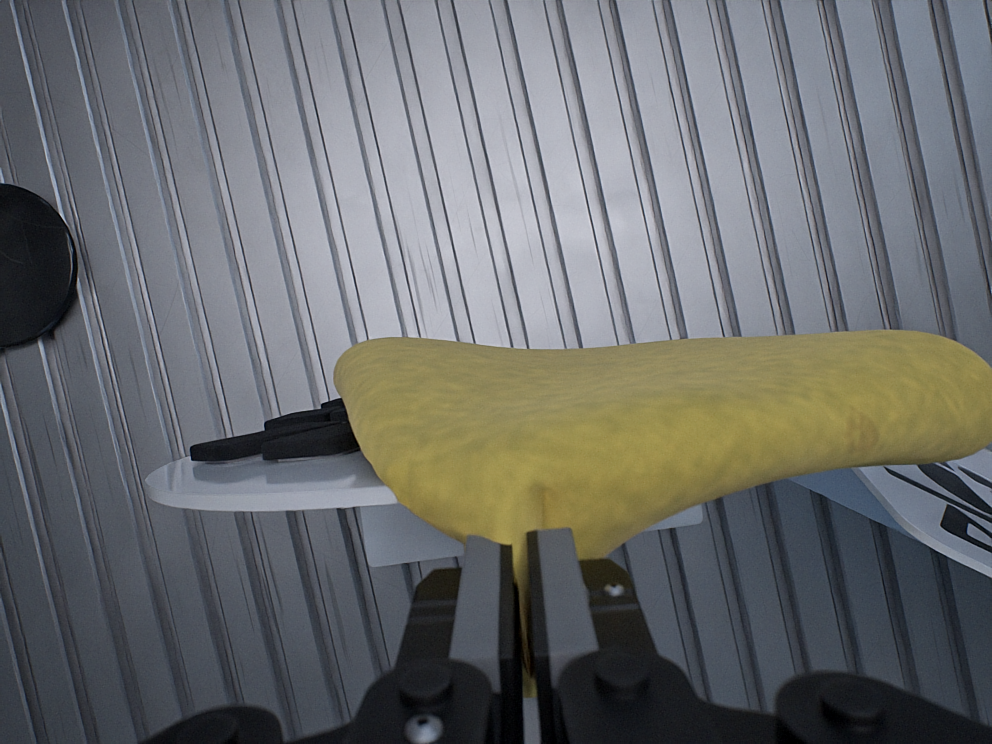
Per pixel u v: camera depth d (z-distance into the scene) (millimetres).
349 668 444
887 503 263
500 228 446
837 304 435
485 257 434
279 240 441
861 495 428
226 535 444
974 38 424
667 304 445
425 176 446
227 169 436
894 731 58
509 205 433
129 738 449
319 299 438
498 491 109
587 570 102
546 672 75
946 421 146
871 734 58
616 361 197
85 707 457
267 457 172
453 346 204
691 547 437
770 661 438
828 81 426
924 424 142
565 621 81
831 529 439
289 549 443
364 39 432
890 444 138
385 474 120
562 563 96
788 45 427
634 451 115
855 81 426
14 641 452
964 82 425
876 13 436
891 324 439
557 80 430
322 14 432
